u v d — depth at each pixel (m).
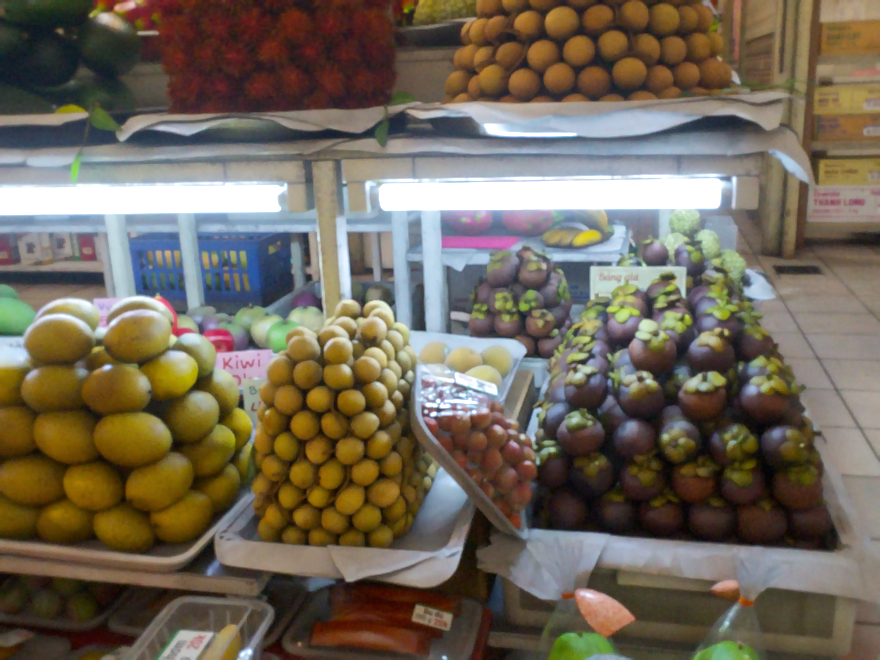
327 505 0.887
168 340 0.951
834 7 7.124
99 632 1.012
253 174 1.092
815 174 4.575
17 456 0.932
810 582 0.890
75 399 0.912
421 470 0.986
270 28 1.068
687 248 1.548
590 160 0.996
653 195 0.997
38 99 1.240
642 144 0.967
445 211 2.060
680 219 1.933
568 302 1.704
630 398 0.978
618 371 1.059
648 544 0.945
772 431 0.945
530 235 2.020
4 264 4.492
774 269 4.151
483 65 1.019
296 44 1.101
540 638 0.990
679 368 1.032
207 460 0.958
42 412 0.920
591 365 1.069
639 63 0.941
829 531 0.993
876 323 3.205
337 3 1.100
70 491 0.906
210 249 2.849
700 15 1.009
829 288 3.744
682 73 0.974
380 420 0.892
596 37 0.977
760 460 0.992
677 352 1.080
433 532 0.939
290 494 0.886
